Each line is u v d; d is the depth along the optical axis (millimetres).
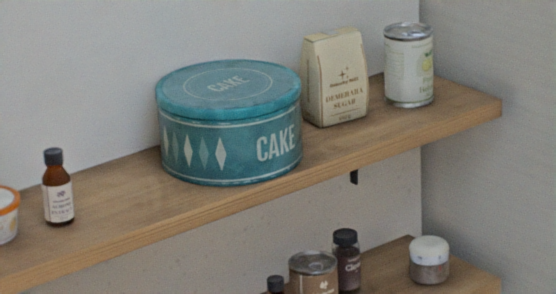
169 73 2291
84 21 2207
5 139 2182
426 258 2526
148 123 2322
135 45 2270
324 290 2428
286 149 2211
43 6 2160
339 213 2608
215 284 2487
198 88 2231
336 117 2370
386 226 2683
